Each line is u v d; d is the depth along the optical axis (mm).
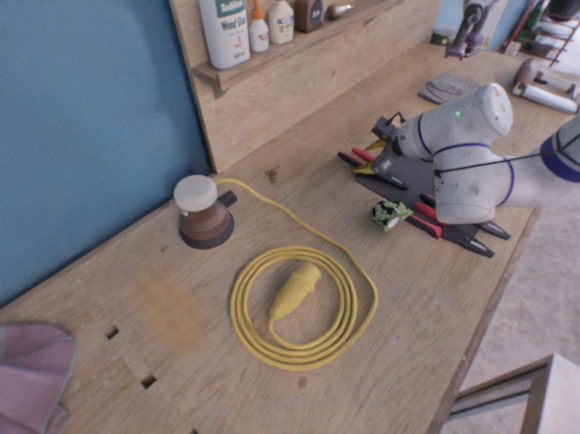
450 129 574
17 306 576
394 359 525
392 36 1163
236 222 713
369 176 814
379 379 505
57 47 484
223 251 661
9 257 594
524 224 721
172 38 614
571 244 1734
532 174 538
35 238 613
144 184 745
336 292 603
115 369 509
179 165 798
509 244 683
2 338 523
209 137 724
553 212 1888
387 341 544
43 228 615
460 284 618
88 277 617
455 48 1149
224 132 753
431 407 480
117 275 621
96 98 565
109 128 611
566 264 1649
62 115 538
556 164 496
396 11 1087
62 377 491
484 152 555
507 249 675
